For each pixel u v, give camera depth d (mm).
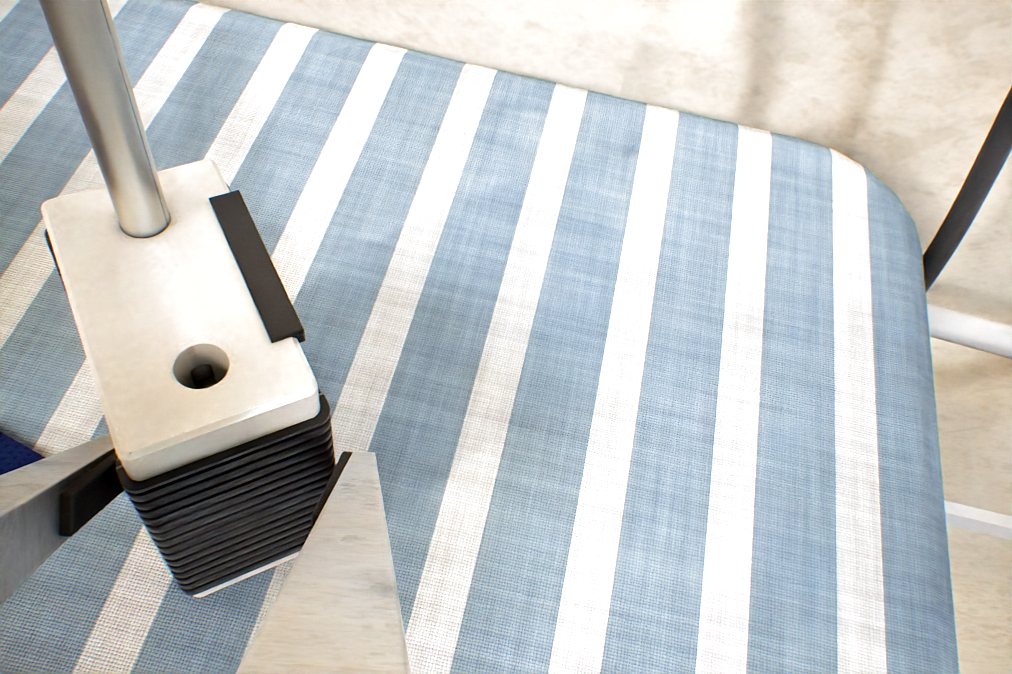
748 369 230
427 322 228
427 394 216
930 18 286
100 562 184
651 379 225
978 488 498
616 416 218
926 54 297
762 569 199
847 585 199
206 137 256
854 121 323
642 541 200
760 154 278
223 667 175
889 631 194
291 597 100
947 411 448
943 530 212
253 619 181
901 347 240
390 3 324
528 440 211
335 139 261
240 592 184
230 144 255
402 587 188
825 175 275
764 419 222
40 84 261
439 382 218
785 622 193
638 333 233
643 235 253
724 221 259
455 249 242
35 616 177
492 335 228
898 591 200
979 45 290
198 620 180
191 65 272
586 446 212
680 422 219
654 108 287
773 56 309
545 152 268
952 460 482
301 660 86
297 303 227
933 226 355
